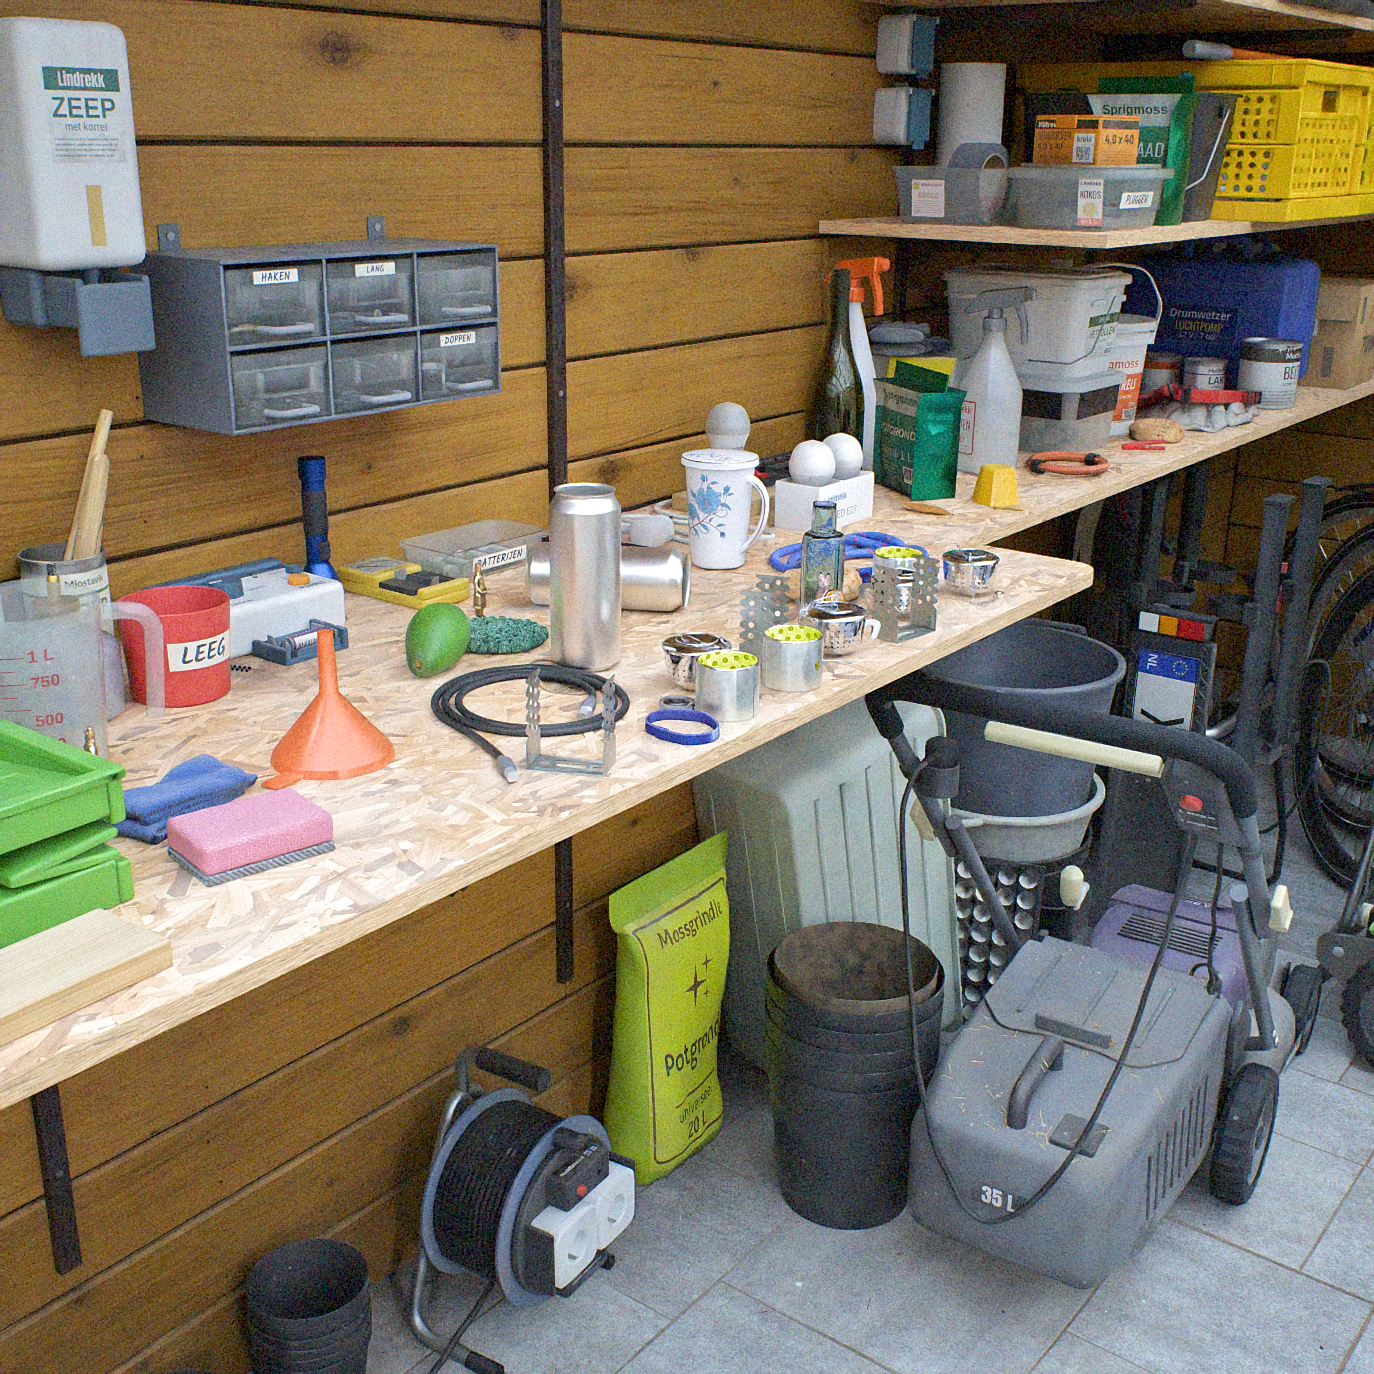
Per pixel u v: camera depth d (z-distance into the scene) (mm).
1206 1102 2138
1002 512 2137
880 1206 2200
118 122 1351
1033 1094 1969
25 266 1356
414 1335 2007
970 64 2405
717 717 1355
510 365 1922
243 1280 1888
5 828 945
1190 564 3069
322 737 1233
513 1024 2195
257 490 1662
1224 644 4203
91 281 1376
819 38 2272
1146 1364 1974
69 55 1305
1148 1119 1926
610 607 1458
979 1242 1959
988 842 2711
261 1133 1862
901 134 2405
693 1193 2282
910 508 2153
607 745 1237
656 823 2364
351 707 1256
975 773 2679
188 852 1061
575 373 2014
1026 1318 2048
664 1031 2238
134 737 1307
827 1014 2074
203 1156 1798
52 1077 860
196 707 1377
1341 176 2655
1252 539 4086
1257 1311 2066
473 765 1258
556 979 2251
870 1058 2084
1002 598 1735
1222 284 3102
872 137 2433
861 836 2359
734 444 2082
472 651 1524
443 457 1863
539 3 1831
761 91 2193
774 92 2216
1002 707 1712
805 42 2248
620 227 2024
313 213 1645
